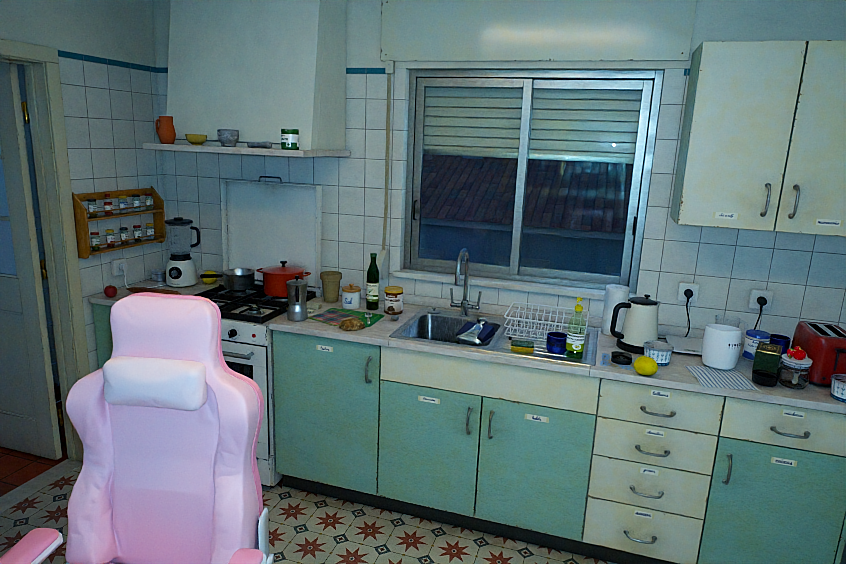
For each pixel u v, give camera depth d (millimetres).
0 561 1511
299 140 2735
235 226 3304
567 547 2593
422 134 3009
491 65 2769
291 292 2730
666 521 2366
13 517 2683
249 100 2796
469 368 2485
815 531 2199
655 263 2734
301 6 2681
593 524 2464
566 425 2408
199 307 1615
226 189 3275
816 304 2568
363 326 2687
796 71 2143
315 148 2764
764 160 2234
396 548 2579
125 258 3217
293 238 3207
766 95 2187
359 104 3006
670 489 2333
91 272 3046
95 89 2951
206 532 1710
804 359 2185
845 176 2166
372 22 2897
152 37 3271
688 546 2360
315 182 3173
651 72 2625
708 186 2311
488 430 2471
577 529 2491
